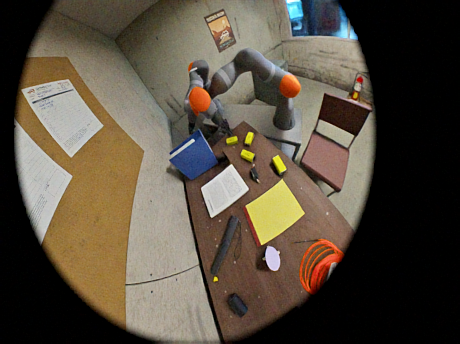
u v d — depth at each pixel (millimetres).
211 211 529
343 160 255
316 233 153
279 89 509
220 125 586
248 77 1741
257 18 1175
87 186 177
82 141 216
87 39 369
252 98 2010
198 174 776
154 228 342
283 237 248
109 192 241
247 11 1094
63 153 137
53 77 126
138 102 872
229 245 364
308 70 1219
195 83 793
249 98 1987
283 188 381
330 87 827
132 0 544
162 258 264
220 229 447
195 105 573
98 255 100
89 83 343
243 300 145
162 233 359
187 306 147
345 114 235
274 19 1198
